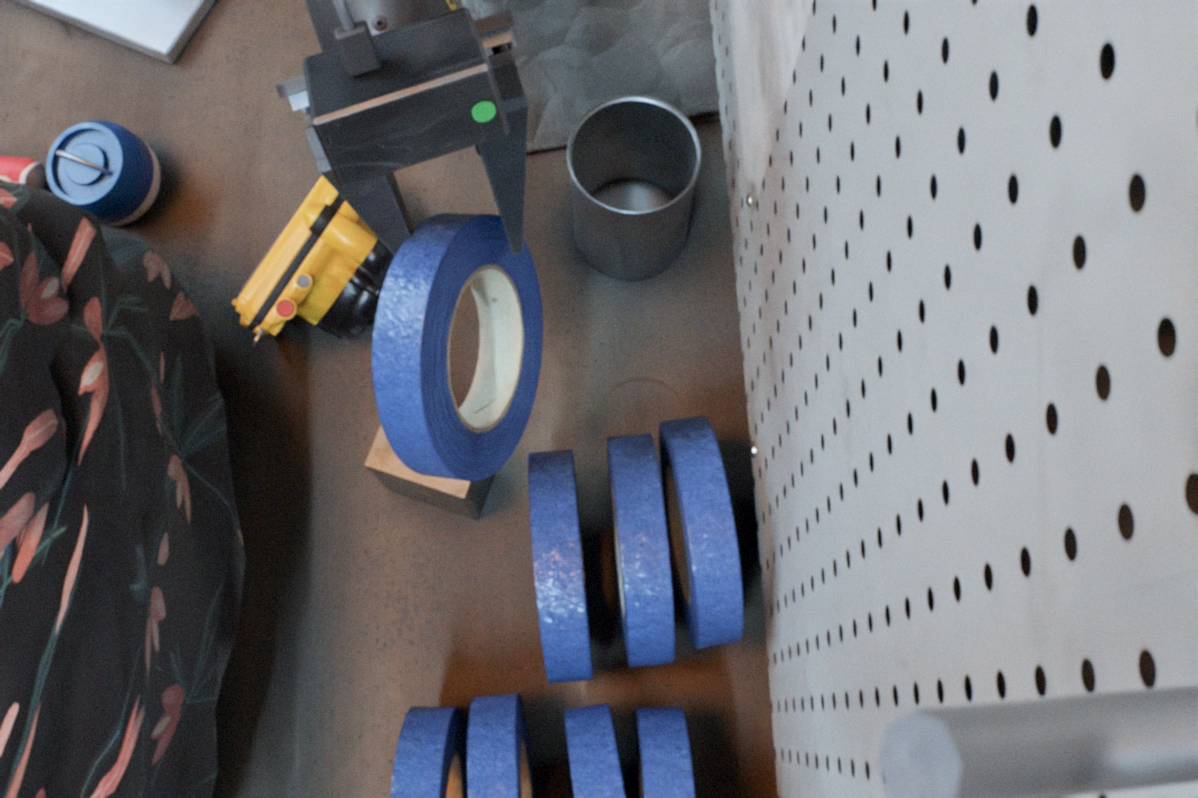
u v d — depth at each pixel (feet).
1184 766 0.215
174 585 1.840
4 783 1.447
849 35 1.235
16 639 1.517
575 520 1.921
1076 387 0.697
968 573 0.923
